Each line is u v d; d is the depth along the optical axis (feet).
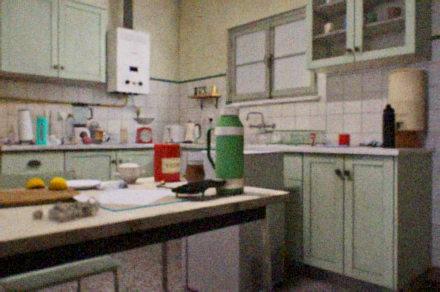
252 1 11.763
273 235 7.530
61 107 11.376
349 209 7.320
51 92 11.169
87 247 2.635
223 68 12.735
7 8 9.474
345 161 7.381
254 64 11.896
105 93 12.367
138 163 11.128
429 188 7.851
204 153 7.168
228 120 3.905
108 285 7.692
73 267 4.563
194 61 13.875
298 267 8.432
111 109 12.518
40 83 10.954
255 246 7.039
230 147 3.873
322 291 7.420
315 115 10.077
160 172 4.902
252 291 7.133
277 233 7.649
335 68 8.976
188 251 7.454
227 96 12.665
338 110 9.575
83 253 2.615
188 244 7.453
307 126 10.256
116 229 2.636
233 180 3.877
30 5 9.873
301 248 8.138
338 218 7.493
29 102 10.747
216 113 12.958
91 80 11.021
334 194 7.586
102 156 10.336
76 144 10.683
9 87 10.386
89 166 10.078
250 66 12.021
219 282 6.930
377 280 6.918
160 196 3.666
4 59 9.433
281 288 7.562
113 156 10.537
